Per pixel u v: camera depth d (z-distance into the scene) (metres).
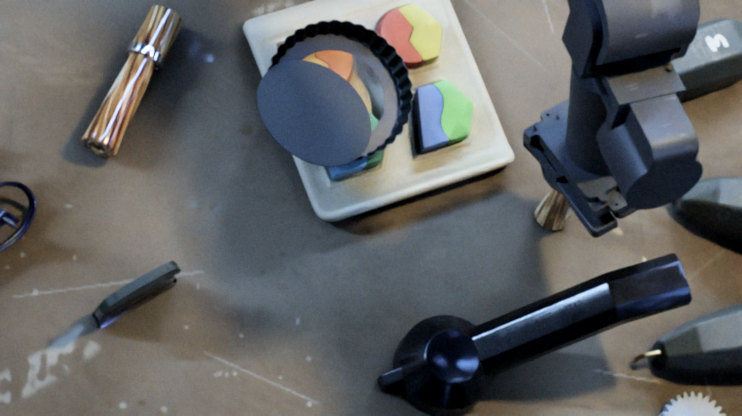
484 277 1.628
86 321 1.553
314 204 1.614
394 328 1.598
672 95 1.375
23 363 1.532
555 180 1.510
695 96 1.717
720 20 1.702
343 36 1.642
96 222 1.582
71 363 1.539
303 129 1.584
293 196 1.621
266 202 1.615
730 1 1.761
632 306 1.525
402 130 1.612
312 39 1.635
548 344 1.545
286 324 1.582
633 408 1.613
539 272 1.638
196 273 1.583
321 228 1.616
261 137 1.633
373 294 1.605
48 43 1.627
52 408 1.524
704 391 1.630
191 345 1.562
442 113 1.643
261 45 1.641
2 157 1.586
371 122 1.627
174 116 1.625
